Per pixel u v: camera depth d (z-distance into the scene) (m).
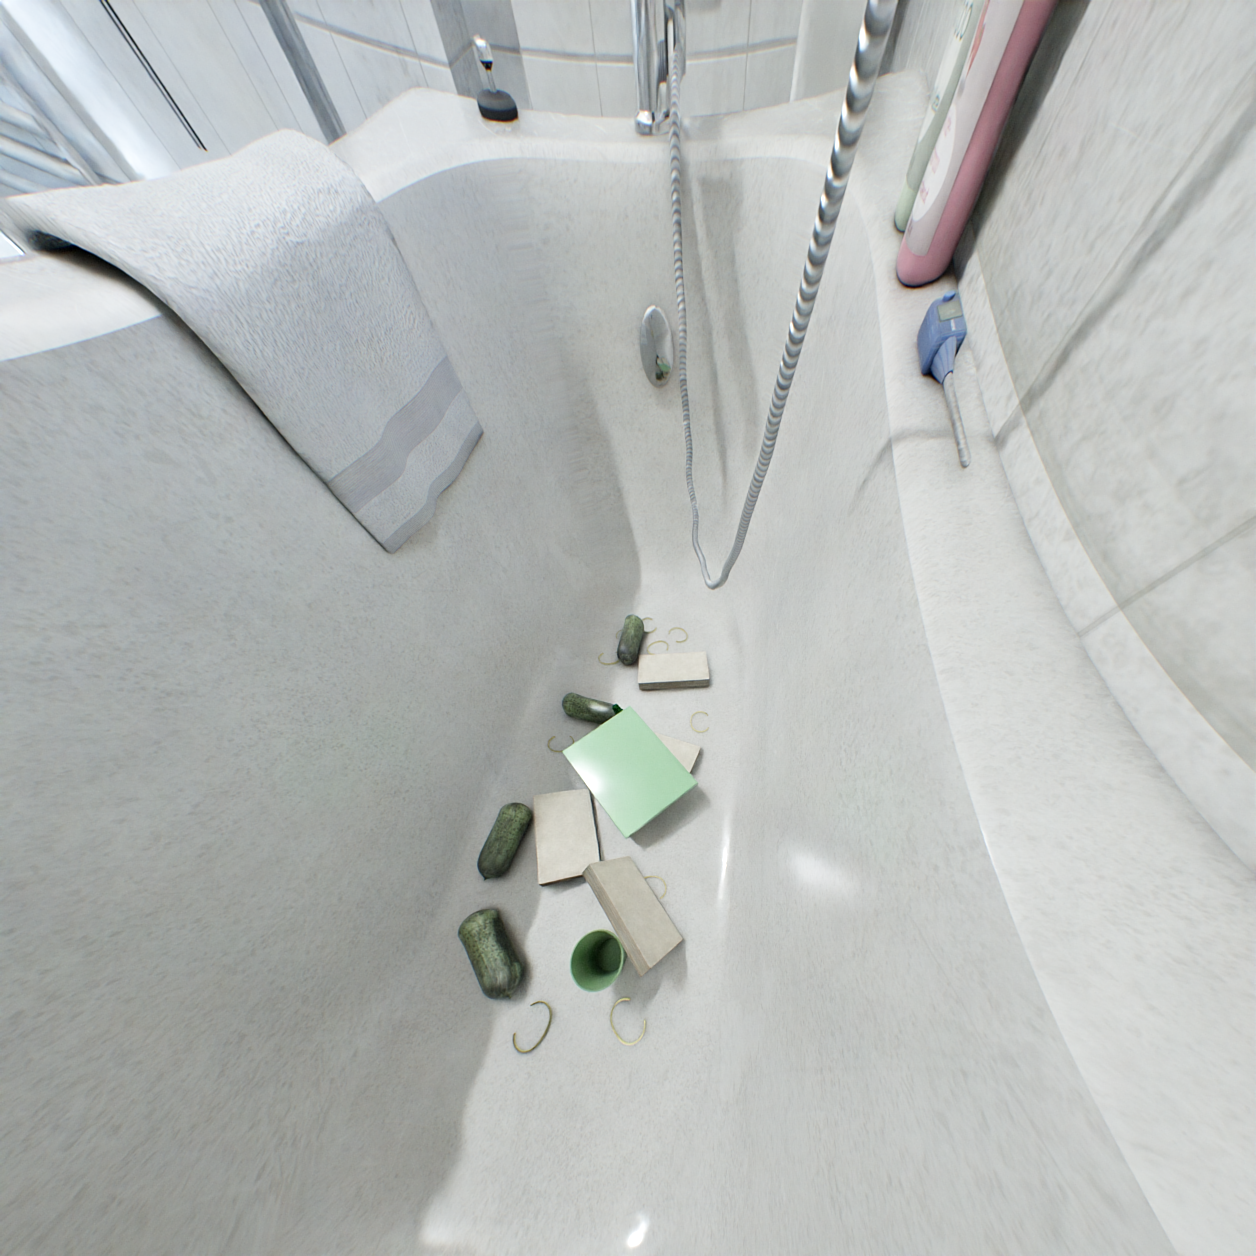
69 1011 0.305
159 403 0.331
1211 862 0.123
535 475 0.705
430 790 0.518
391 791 0.467
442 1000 0.480
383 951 0.466
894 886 0.175
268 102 1.261
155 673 0.315
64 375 0.304
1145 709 0.147
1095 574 0.173
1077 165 0.259
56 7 1.292
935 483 0.235
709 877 0.542
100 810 0.301
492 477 0.621
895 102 0.538
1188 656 0.141
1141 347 0.187
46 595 0.287
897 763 0.186
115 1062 0.323
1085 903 0.117
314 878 0.402
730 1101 0.375
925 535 0.214
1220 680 0.134
